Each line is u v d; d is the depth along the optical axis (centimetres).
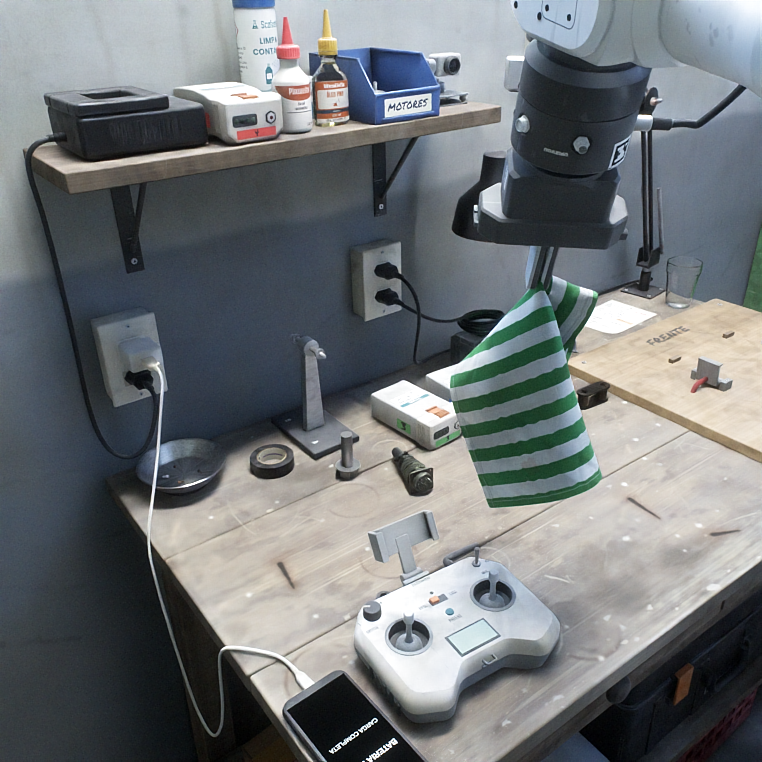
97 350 100.4
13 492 101.3
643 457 108.4
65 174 75.7
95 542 111.6
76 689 119.4
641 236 164.7
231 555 92.1
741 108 169.0
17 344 94.5
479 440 75.9
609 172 58.6
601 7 42.5
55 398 99.9
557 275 152.6
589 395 119.2
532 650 73.9
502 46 122.7
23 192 88.6
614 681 77.0
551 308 68.1
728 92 163.9
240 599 85.6
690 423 113.9
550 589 85.8
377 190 118.1
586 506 98.8
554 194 59.0
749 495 100.2
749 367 127.7
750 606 131.7
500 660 74.1
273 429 117.5
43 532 106.1
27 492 102.5
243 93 87.2
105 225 95.5
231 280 108.9
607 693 83.5
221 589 87.1
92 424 94.1
